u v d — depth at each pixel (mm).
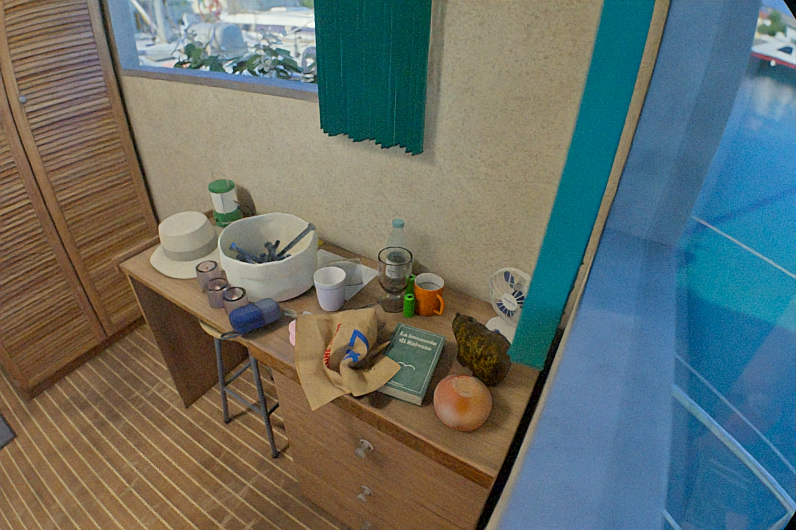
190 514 1316
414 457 821
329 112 1058
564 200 322
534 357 418
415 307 1089
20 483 1312
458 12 815
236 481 1431
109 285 1837
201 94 1364
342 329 899
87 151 1562
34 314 1557
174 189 1765
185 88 1395
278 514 1342
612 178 816
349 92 998
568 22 720
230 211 1424
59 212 1536
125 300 1934
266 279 1050
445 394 805
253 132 1317
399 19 839
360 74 959
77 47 1388
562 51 751
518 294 955
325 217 1331
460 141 957
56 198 1510
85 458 1446
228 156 1447
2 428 1489
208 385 1753
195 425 1614
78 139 1518
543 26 746
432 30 862
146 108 1588
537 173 897
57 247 1570
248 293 1086
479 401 789
